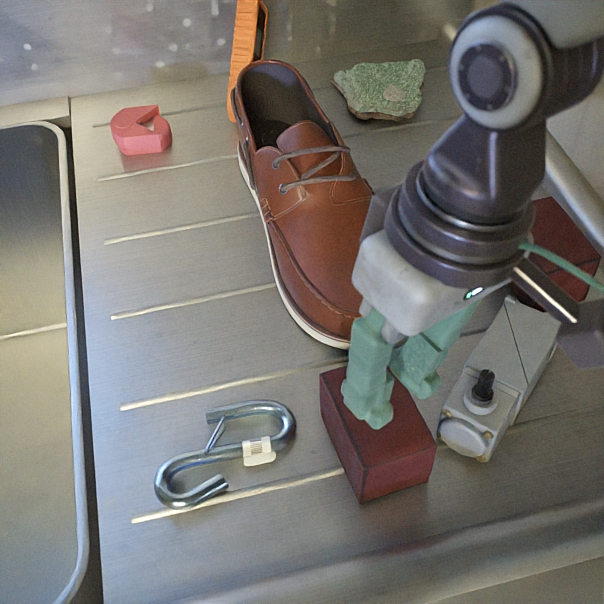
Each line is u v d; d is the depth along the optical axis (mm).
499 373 501
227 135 757
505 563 445
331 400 482
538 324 528
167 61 806
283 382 555
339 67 833
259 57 768
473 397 479
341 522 482
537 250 338
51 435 895
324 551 470
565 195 660
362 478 458
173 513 489
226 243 654
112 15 754
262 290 616
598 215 633
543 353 511
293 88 687
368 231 392
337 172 586
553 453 510
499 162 305
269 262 637
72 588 457
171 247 653
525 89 273
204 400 547
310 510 488
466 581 442
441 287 342
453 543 449
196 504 484
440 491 494
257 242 654
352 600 432
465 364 509
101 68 794
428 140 742
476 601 522
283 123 723
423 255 337
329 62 841
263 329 589
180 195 698
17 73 775
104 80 805
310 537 476
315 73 827
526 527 454
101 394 553
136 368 568
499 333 523
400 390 484
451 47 296
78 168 729
